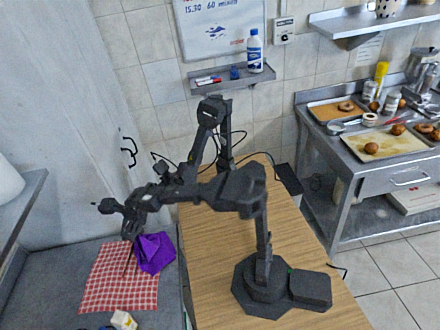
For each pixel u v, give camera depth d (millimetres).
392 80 1658
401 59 1599
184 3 1228
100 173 902
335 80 1624
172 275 914
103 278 939
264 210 548
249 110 1670
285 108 1701
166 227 1076
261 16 1316
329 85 1631
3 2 566
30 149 786
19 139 760
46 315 867
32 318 865
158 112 1583
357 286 1636
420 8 1288
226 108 828
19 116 716
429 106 1434
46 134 763
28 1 666
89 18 1118
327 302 719
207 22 1296
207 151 1830
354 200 1761
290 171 1855
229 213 1055
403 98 1537
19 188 693
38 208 943
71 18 922
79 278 953
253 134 1797
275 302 770
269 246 712
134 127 1529
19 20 611
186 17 1268
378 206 1779
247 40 1381
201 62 1430
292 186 1745
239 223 1012
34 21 675
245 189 541
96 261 996
